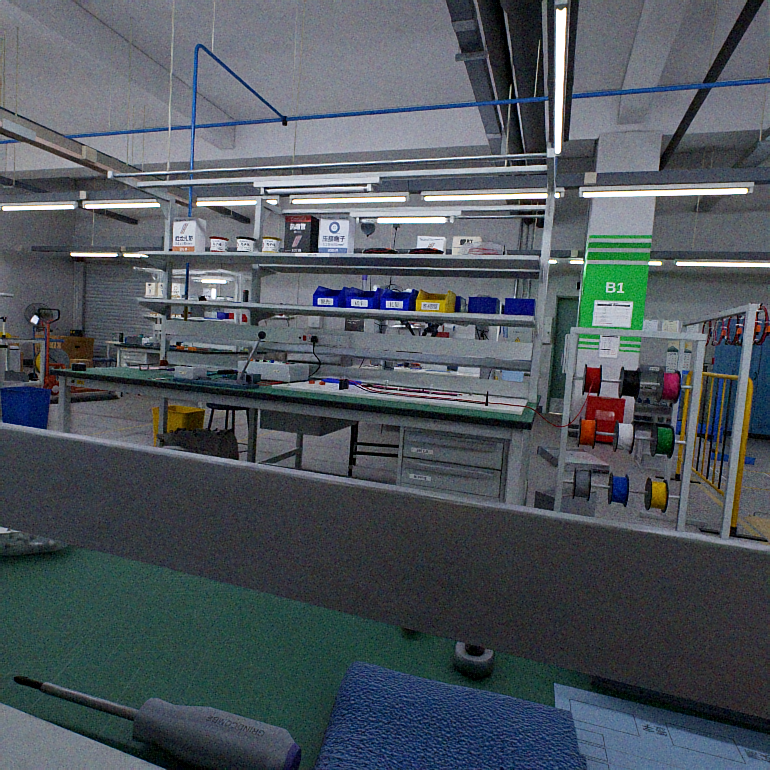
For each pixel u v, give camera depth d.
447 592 0.140
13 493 0.192
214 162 8.357
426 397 2.326
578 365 6.503
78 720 0.319
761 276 7.860
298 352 3.120
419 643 0.427
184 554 0.168
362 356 2.988
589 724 0.345
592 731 0.339
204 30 5.711
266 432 5.447
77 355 10.698
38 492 0.188
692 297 8.168
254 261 2.971
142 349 6.943
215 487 0.163
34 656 0.376
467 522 0.138
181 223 2.922
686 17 4.945
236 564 0.162
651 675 0.125
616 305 6.326
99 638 0.403
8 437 0.192
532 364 2.563
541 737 0.301
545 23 5.181
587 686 0.386
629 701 0.372
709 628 0.121
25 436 0.189
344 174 2.544
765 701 0.118
